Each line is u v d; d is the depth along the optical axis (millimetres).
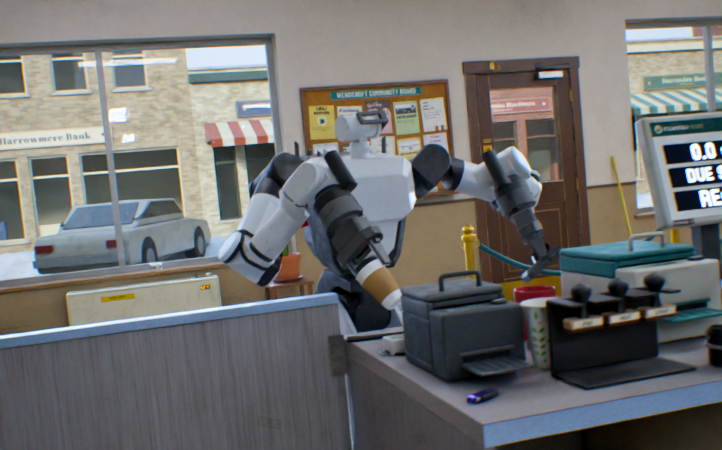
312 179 1679
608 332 1279
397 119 6613
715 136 1756
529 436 1078
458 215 6817
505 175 1920
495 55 6849
